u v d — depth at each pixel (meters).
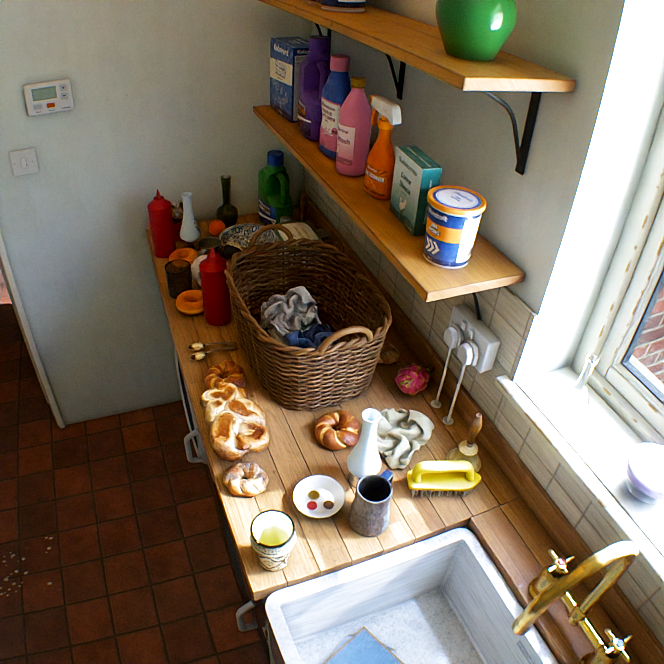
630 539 0.865
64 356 2.204
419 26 1.135
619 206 0.964
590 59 0.797
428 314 1.453
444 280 1.026
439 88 1.206
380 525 1.076
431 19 1.167
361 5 1.245
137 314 2.229
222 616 1.791
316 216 2.064
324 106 1.411
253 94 1.877
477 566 1.083
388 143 1.215
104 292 2.110
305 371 1.257
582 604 0.873
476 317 1.238
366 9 1.320
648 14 0.728
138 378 2.423
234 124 1.918
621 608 0.915
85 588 1.816
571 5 0.798
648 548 0.845
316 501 1.147
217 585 1.884
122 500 2.132
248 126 1.943
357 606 1.131
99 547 1.955
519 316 1.102
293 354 1.206
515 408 1.127
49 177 1.764
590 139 0.842
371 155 1.247
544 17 0.861
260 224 2.090
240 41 1.746
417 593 1.217
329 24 1.135
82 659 1.608
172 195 1.988
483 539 1.103
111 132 1.763
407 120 1.366
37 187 1.766
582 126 0.851
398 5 1.276
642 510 0.908
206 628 1.751
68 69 1.584
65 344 2.174
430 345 1.474
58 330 2.123
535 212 1.008
